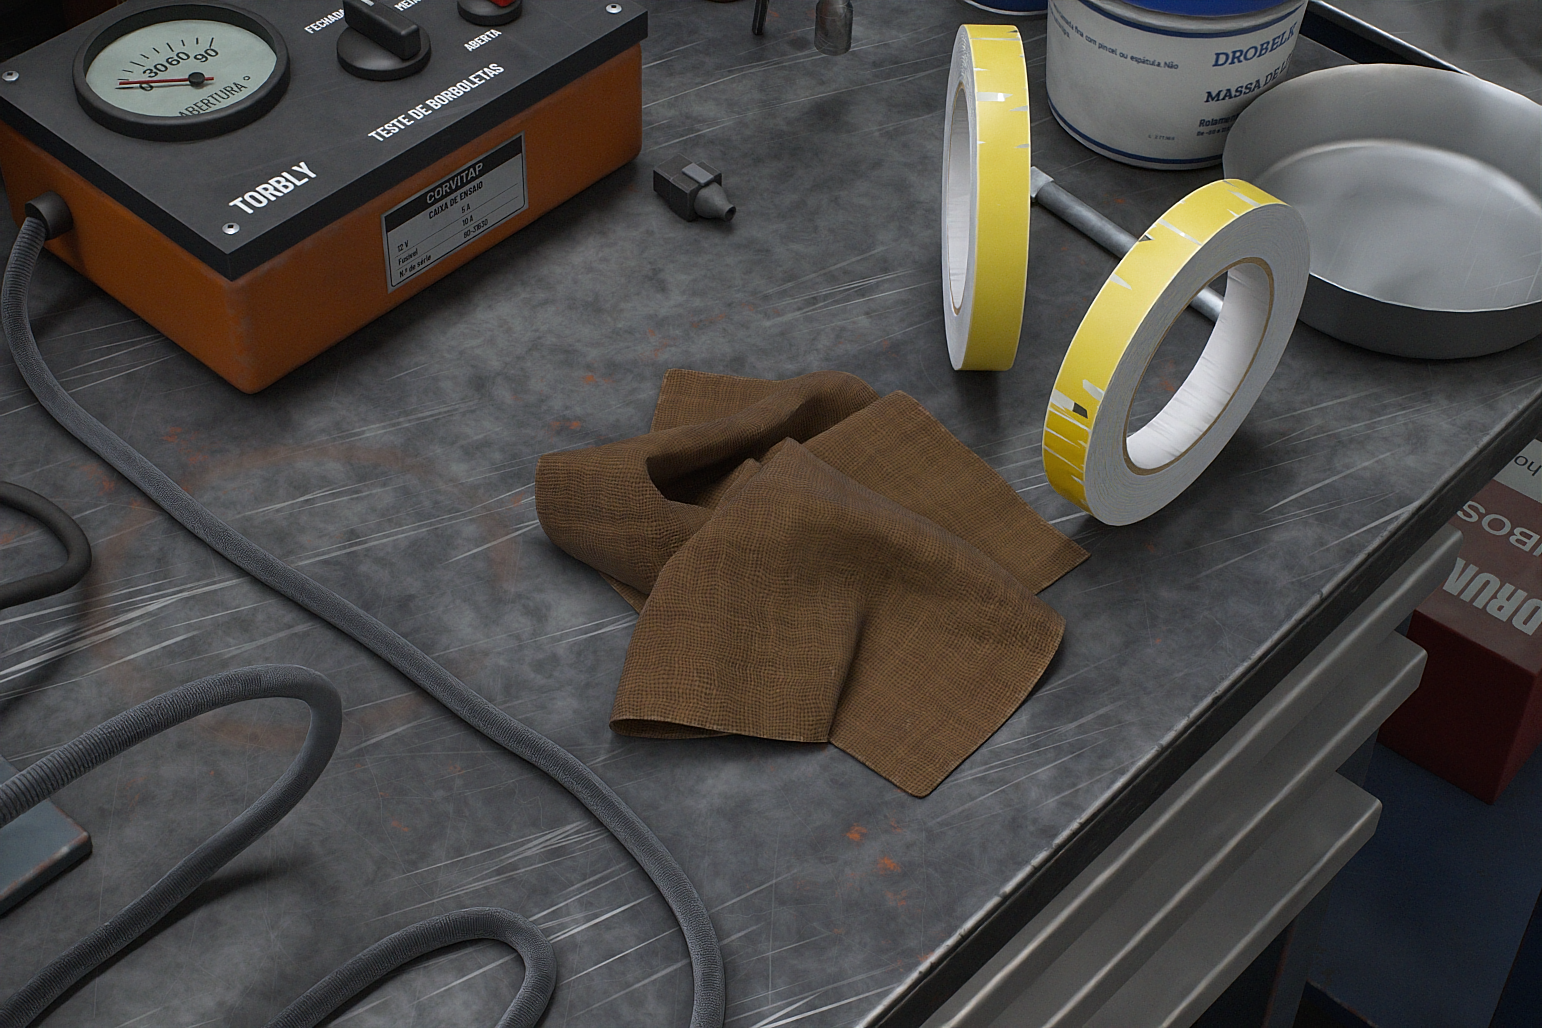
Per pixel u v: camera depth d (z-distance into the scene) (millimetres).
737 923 784
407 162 926
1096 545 901
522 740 819
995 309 891
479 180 961
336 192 905
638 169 1037
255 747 824
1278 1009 1397
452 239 966
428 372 949
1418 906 1700
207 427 924
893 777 824
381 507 900
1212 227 832
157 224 903
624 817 799
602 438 928
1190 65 1005
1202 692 856
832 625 846
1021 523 904
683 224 1014
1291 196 1036
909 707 844
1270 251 870
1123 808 839
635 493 857
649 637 827
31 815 792
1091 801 822
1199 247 827
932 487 908
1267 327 903
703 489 893
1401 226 1026
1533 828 1749
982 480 911
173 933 773
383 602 869
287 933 775
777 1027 759
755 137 1054
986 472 913
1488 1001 1650
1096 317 830
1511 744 1716
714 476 908
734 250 1004
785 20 1112
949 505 903
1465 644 1692
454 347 959
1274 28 1006
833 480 872
